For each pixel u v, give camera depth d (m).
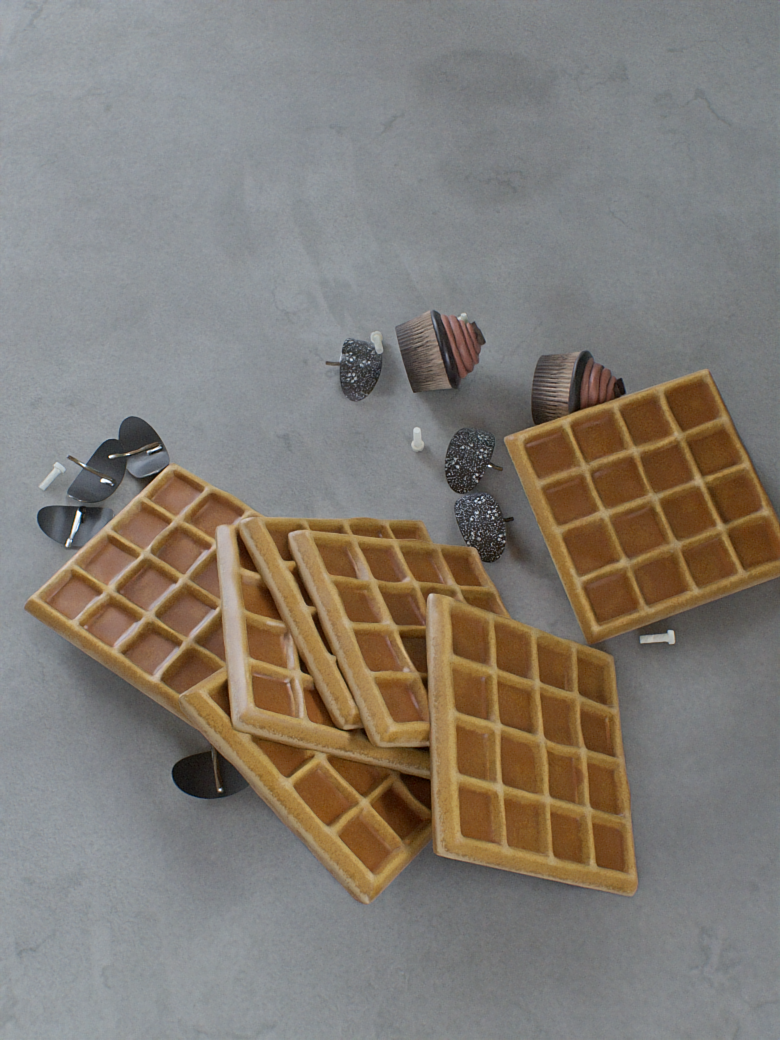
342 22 1.288
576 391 0.987
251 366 1.083
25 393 1.082
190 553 0.973
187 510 0.989
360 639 0.838
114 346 1.101
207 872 0.876
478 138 1.200
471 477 1.006
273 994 0.835
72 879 0.878
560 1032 0.814
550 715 0.866
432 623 0.836
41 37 1.300
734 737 0.903
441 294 1.111
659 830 0.874
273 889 0.868
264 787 0.775
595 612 0.939
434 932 0.849
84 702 0.942
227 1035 0.824
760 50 1.238
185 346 1.097
